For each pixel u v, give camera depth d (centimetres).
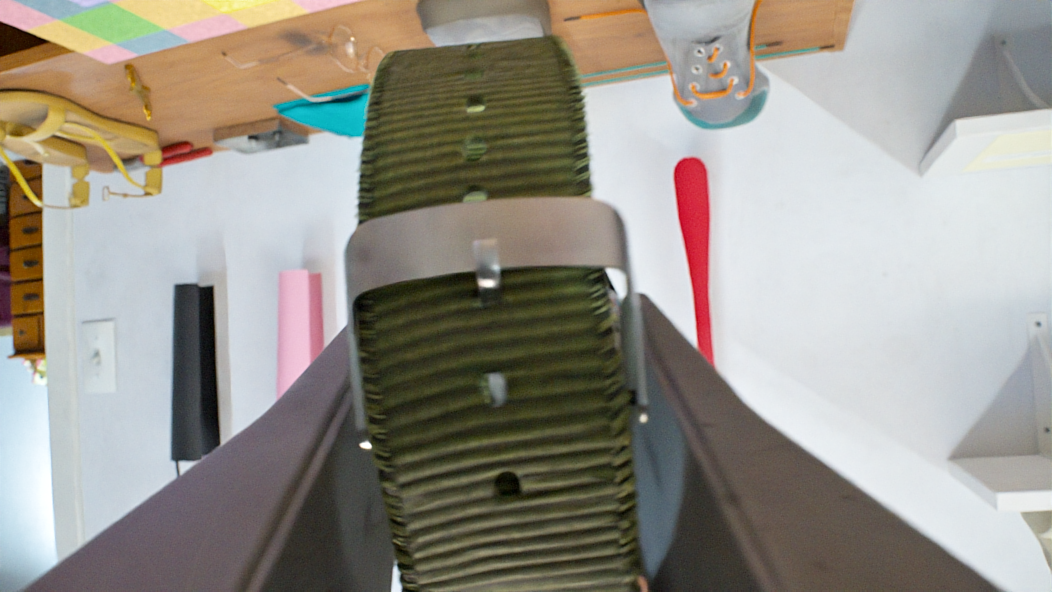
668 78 101.1
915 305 91.3
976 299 89.3
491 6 68.3
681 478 6.3
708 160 99.1
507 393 6.2
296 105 99.9
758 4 75.0
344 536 6.5
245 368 118.1
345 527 6.5
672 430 6.6
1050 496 67.2
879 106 93.3
